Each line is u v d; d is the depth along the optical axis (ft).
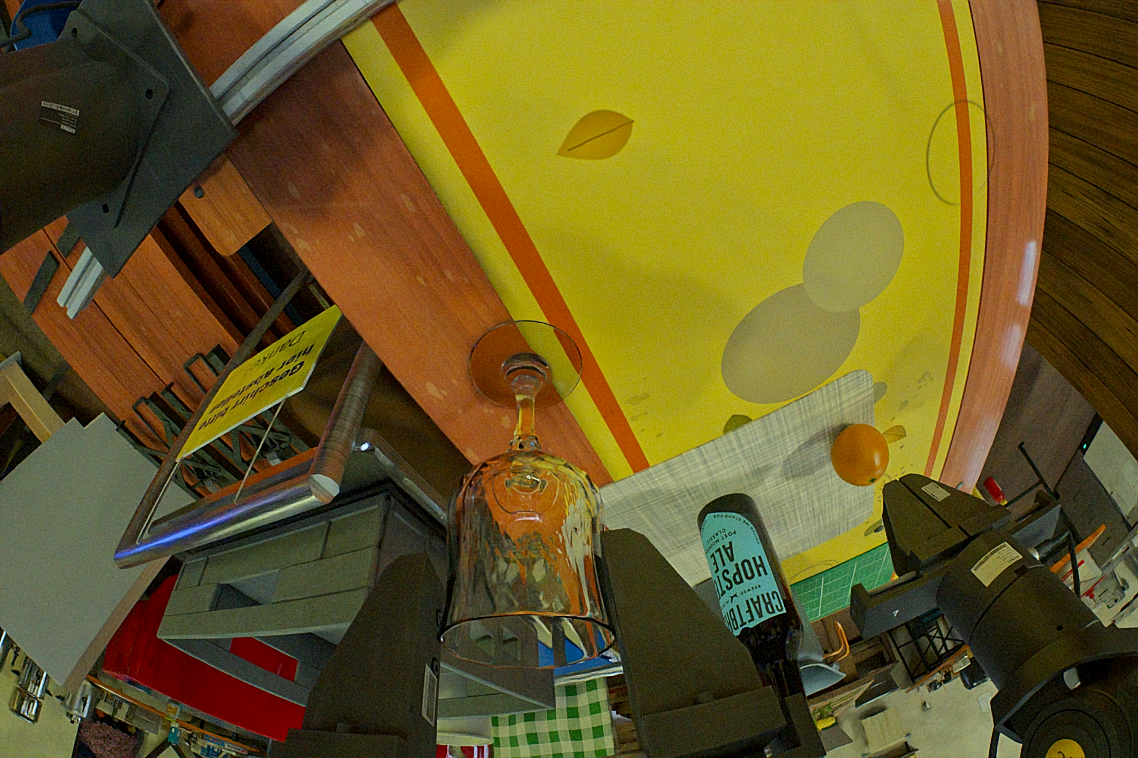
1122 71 1.045
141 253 1.964
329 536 1.112
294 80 0.553
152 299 2.146
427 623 0.458
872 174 0.689
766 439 1.087
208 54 0.493
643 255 0.784
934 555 0.596
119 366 2.389
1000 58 0.503
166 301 2.170
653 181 0.703
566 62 0.582
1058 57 1.616
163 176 0.529
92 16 0.330
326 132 0.613
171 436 2.622
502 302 0.827
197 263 2.301
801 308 0.866
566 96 0.615
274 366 1.487
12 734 3.396
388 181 0.675
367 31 0.524
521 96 0.611
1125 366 2.057
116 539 3.392
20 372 3.302
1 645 2.829
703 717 0.296
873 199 0.720
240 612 1.016
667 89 0.611
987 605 0.448
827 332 0.907
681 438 1.069
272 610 0.976
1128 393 2.056
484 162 0.670
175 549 0.988
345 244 0.732
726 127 0.648
